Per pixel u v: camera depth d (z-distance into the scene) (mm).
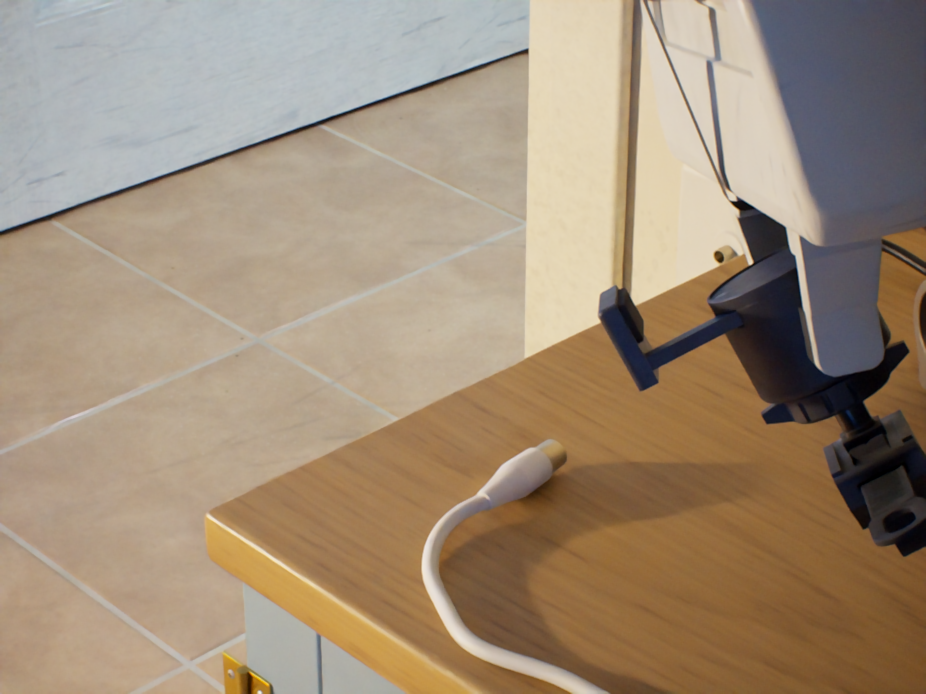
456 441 1038
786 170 564
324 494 1003
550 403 1065
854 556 964
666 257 1393
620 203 1394
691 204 1349
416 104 2589
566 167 1412
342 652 966
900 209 562
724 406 1063
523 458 998
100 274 2258
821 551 967
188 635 1774
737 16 562
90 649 1759
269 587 974
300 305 2205
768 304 647
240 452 1990
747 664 903
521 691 889
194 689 1718
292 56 2474
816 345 634
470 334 2159
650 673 898
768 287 646
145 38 2341
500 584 947
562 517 988
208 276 2254
